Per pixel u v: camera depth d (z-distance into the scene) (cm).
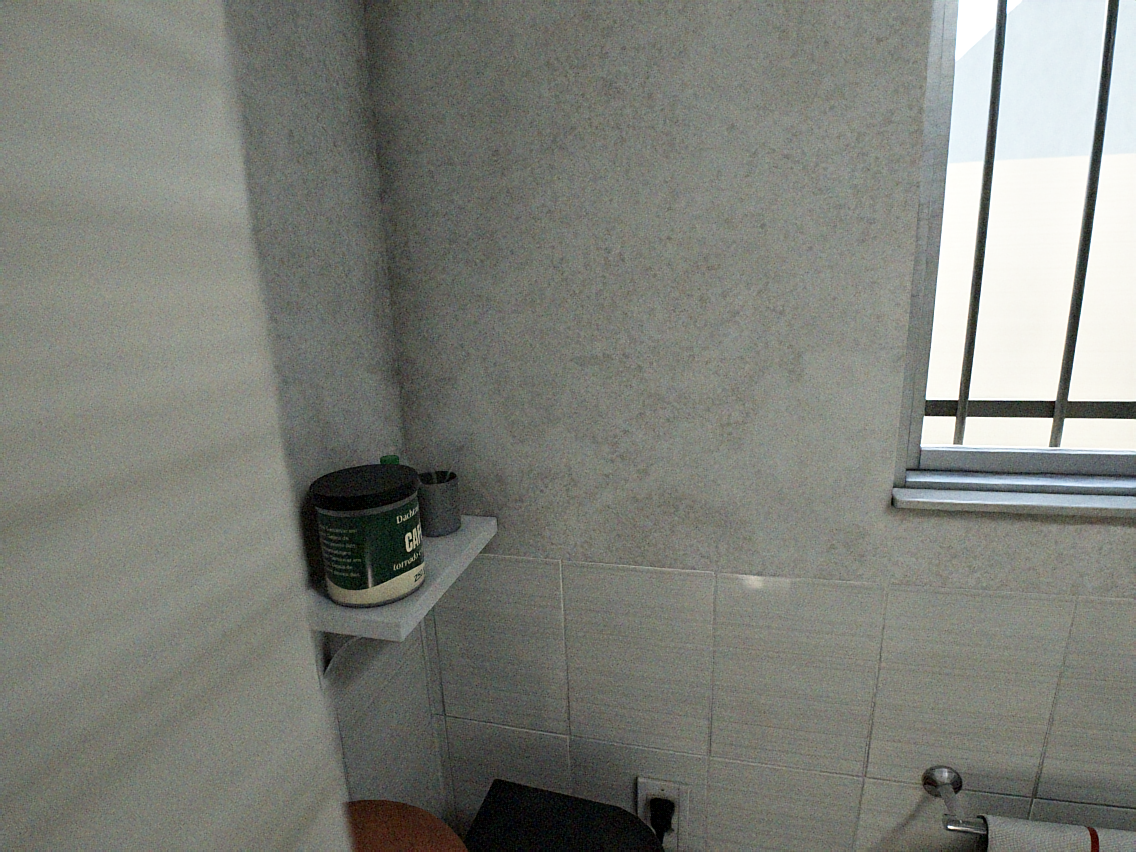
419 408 75.5
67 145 8.5
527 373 70.6
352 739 65.7
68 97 8.5
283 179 53.5
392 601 54.4
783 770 74.5
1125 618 59.9
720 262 62.2
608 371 68.1
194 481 11.0
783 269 60.8
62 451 8.6
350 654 65.4
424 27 64.1
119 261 9.4
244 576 12.2
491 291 69.4
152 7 9.7
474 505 76.8
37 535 8.2
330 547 53.0
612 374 68.0
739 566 69.6
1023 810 67.7
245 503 12.2
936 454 67.6
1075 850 59.1
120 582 9.5
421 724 82.5
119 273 9.4
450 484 69.5
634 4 58.3
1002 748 66.6
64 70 8.4
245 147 48.8
